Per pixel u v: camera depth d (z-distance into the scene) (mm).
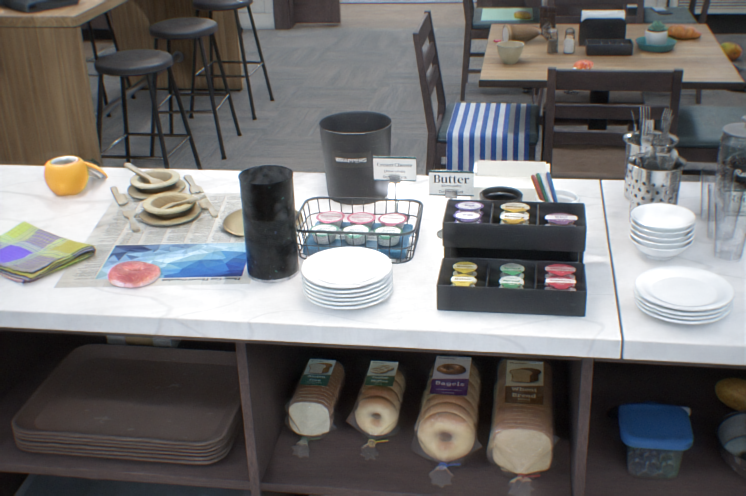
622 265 1894
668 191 2065
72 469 2015
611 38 3884
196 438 2011
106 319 1786
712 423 2085
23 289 1883
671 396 2180
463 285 1733
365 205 2207
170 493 2469
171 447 1984
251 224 1833
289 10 7739
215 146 5277
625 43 3812
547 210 1884
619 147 3660
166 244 2050
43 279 1920
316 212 2179
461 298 1737
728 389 2104
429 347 1707
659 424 1921
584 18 3874
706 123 3879
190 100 6082
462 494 1902
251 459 1924
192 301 1817
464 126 3939
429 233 2058
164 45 6179
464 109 4144
